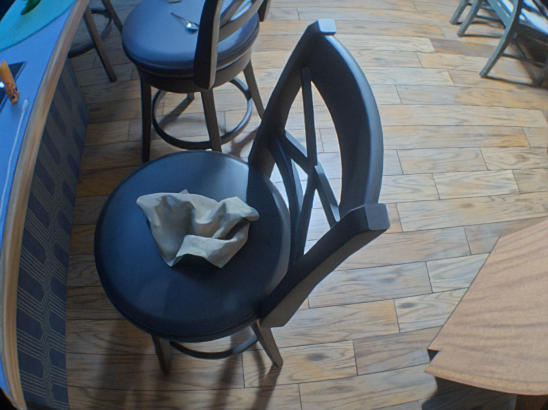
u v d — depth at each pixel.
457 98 1.960
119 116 1.826
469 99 1.964
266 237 0.854
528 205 1.685
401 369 1.355
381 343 1.400
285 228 0.871
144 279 0.801
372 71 2.010
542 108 1.993
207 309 0.781
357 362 1.367
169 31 1.143
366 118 0.562
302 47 0.677
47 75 0.705
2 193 0.581
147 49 1.113
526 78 2.102
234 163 0.936
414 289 1.496
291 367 1.355
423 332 1.419
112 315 1.408
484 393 1.300
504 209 1.669
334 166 1.733
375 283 1.504
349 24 2.185
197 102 1.872
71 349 1.334
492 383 0.838
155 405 1.268
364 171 0.535
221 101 1.878
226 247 0.771
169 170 0.920
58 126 1.451
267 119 0.827
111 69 1.874
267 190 0.907
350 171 0.582
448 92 1.975
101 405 1.247
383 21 2.221
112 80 1.911
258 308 0.805
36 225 1.234
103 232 0.846
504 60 2.158
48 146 1.358
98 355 1.334
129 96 1.884
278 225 0.869
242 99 1.887
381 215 0.491
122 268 0.810
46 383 1.094
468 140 1.836
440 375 1.133
